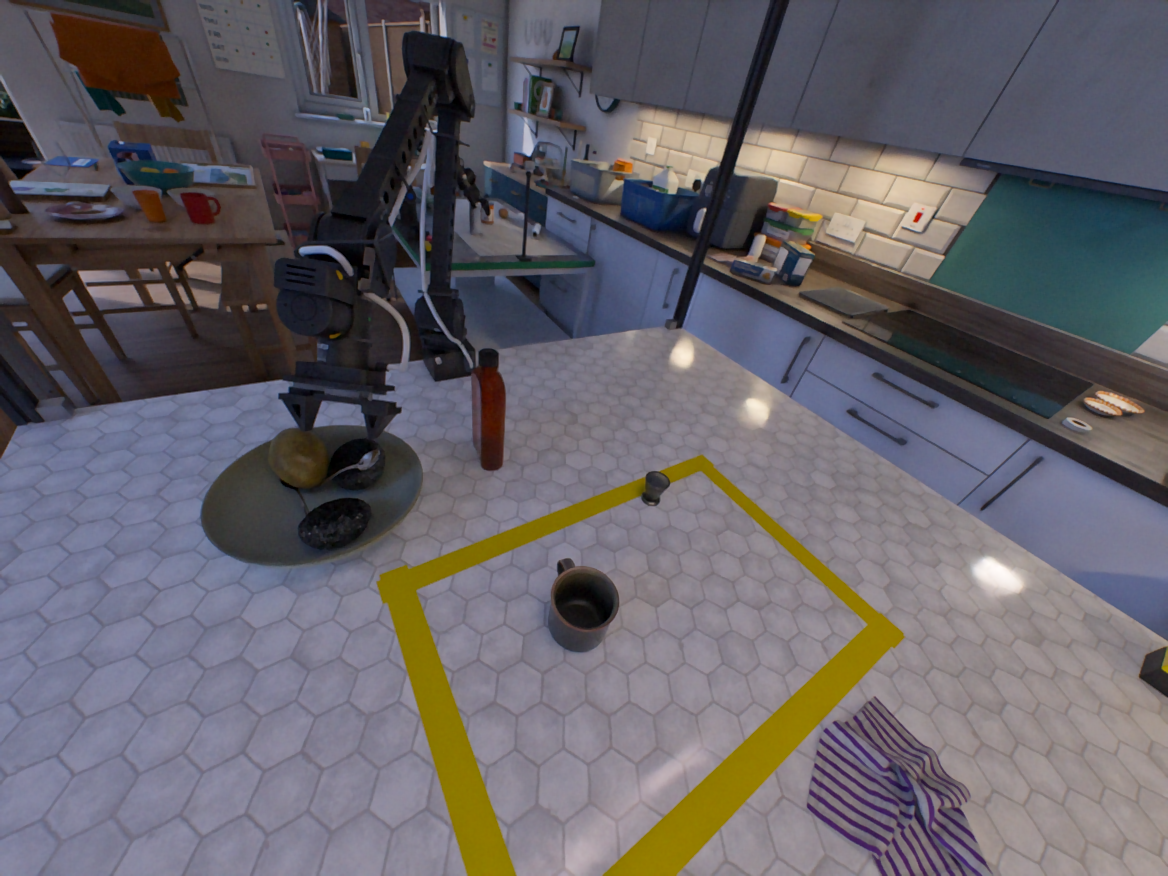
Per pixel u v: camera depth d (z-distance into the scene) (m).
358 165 2.994
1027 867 0.420
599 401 0.962
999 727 0.524
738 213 1.886
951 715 0.527
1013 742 0.513
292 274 0.441
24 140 4.051
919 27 1.203
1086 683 0.590
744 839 0.404
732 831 0.407
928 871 0.405
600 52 2.261
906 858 0.408
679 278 1.907
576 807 0.403
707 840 0.399
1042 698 0.563
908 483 0.897
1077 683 0.588
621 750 0.445
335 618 0.504
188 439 0.687
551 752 0.434
